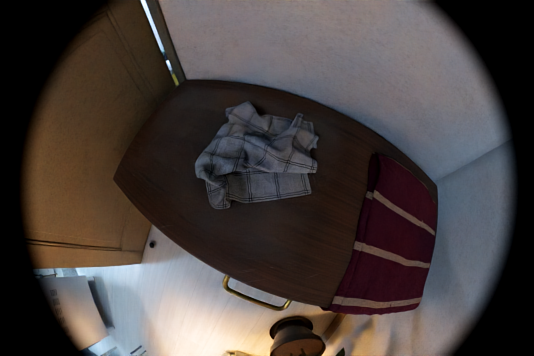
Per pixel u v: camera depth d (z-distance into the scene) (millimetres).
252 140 249
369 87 250
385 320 253
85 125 148
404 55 106
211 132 296
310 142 275
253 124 284
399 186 245
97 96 145
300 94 392
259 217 246
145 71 277
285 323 534
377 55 154
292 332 419
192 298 590
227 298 607
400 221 235
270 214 248
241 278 215
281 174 265
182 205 249
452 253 136
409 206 234
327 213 249
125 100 275
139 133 308
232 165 242
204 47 285
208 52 307
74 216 158
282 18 162
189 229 237
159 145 290
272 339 517
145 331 411
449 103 95
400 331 150
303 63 282
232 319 563
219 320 555
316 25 157
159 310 524
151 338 394
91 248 234
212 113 314
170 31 193
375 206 247
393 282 187
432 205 238
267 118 290
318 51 228
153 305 530
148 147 290
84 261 176
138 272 597
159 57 287
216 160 243
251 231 239
